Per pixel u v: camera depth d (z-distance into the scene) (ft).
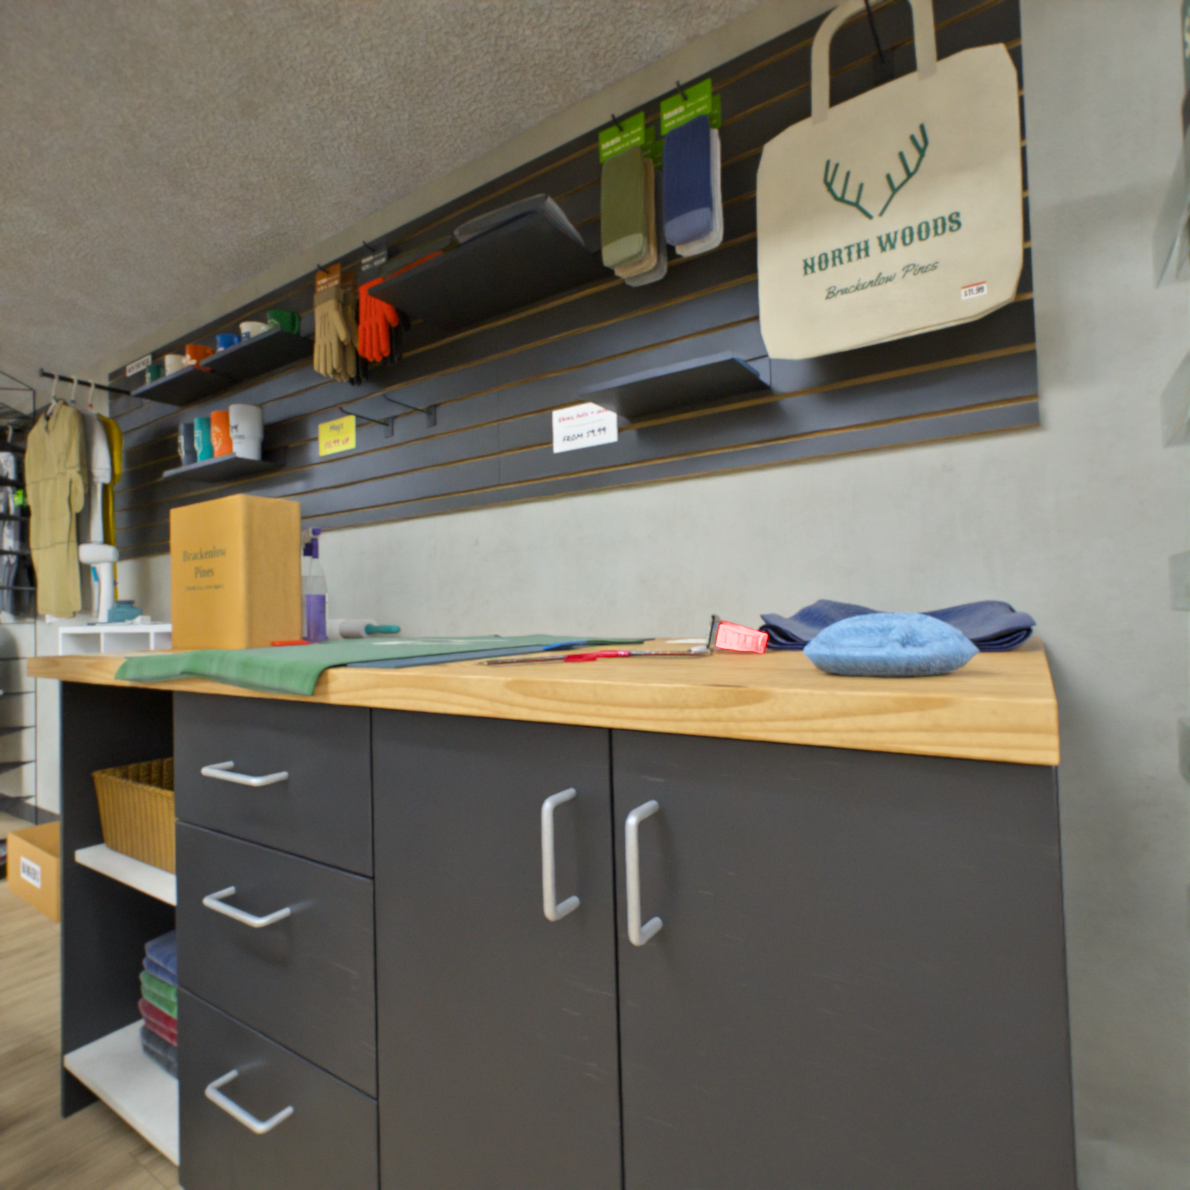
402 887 2.364
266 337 5.950
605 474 4.537
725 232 4.072
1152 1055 2.987
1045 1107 1.325
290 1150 2.723
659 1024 1.798
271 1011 2.805
